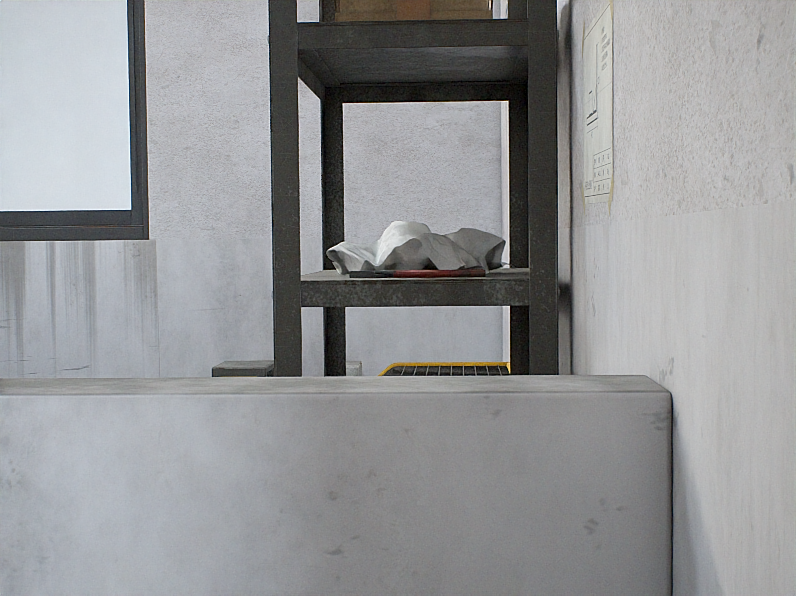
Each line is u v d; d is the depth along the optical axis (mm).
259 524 964
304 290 1791
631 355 1173
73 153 4884
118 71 4861
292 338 1792
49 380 1063
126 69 4859
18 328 4748
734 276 733
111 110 4869
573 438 950
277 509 963
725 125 754
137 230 4831
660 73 993
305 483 961
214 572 967
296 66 1773
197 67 4670
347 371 4046
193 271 4708
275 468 961
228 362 4330
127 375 4738
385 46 1769
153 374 4733
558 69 1989
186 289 4712
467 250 2048
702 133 825
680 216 909
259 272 4697
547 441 951
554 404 950
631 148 1162
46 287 4736
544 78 1759
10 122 4889
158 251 4710
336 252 2058
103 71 4863
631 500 950
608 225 1345
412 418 955
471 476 955
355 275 1881
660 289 1002
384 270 1886
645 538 951
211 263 4703
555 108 1760
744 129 704
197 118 4679
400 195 4660
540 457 952
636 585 953
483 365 3516
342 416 957
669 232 957
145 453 965
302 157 4669
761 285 667
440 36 1765
